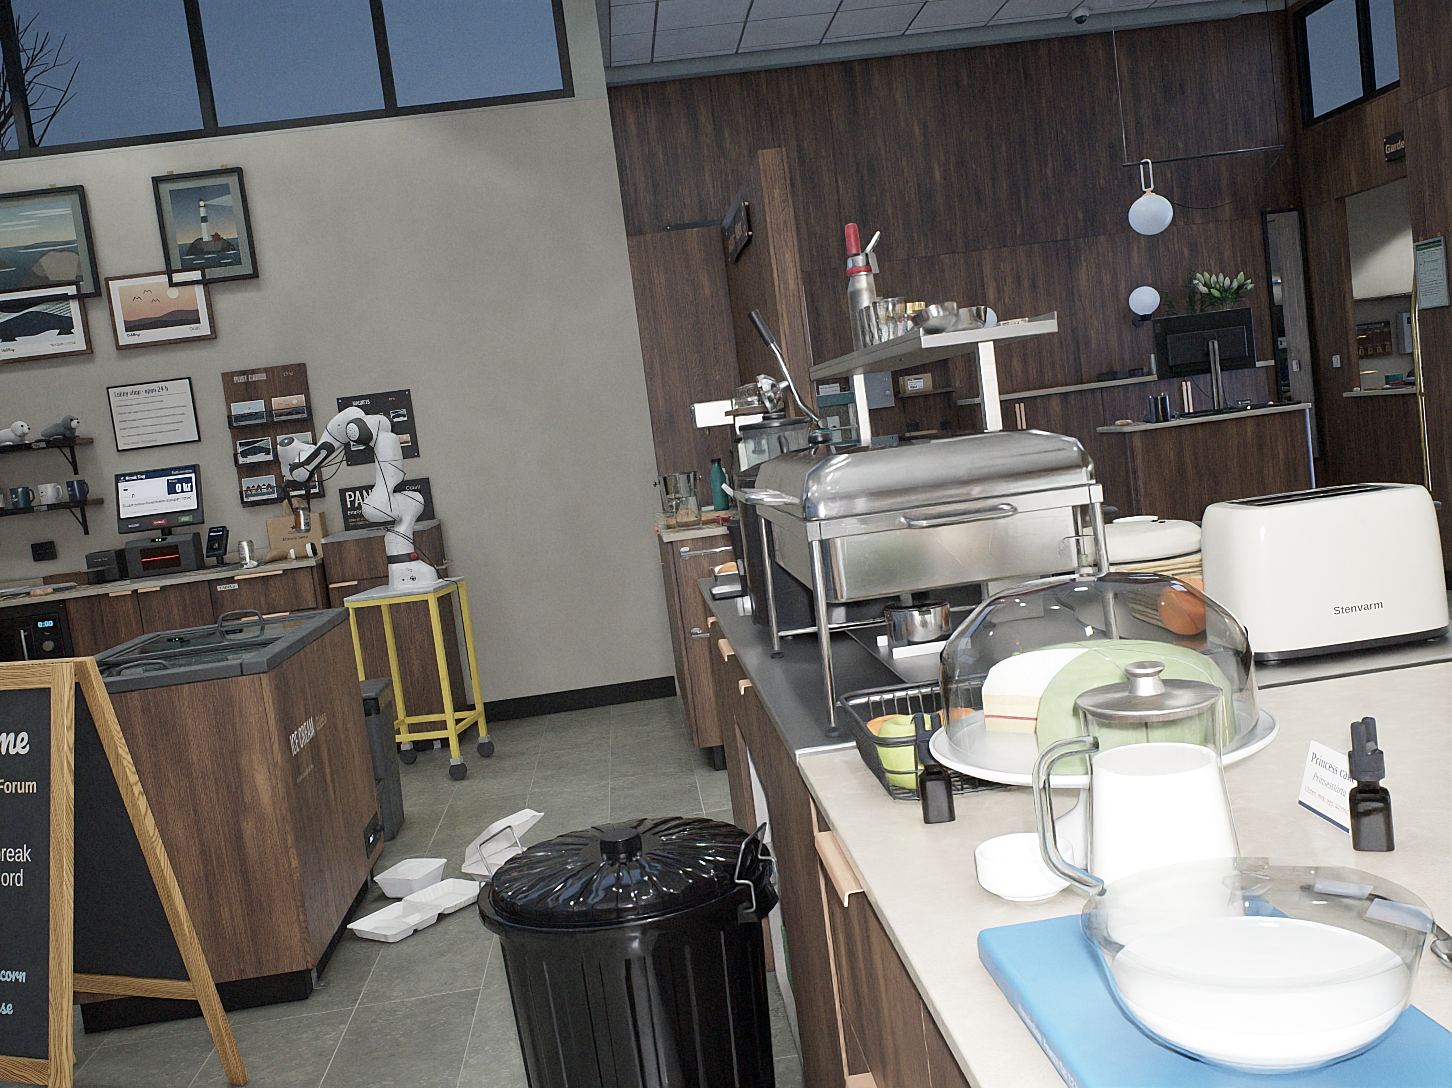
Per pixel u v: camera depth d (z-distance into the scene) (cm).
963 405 981.6
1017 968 82.1
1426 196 644.3
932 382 997.8
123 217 615.9
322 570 589.8
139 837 274.5
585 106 628.5
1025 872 97.8
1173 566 210.1
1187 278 1007.0
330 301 626.4
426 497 635.9
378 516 542.9
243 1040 314.1
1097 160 994.3
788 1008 266.6
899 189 984.3
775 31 911.6
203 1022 327.8
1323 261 989.9
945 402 999.8
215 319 622.9
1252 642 164.7
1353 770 100.4
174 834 323.9
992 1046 78.0
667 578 559.9
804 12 876.9
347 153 621.6
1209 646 175.7
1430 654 159.1
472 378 634.5
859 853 114.6
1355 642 163.6
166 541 608.3
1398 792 112.4
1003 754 106.9
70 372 619.6
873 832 119.7
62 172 612.2
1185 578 186.9
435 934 367.9
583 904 208.1
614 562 647.0
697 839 228.3
